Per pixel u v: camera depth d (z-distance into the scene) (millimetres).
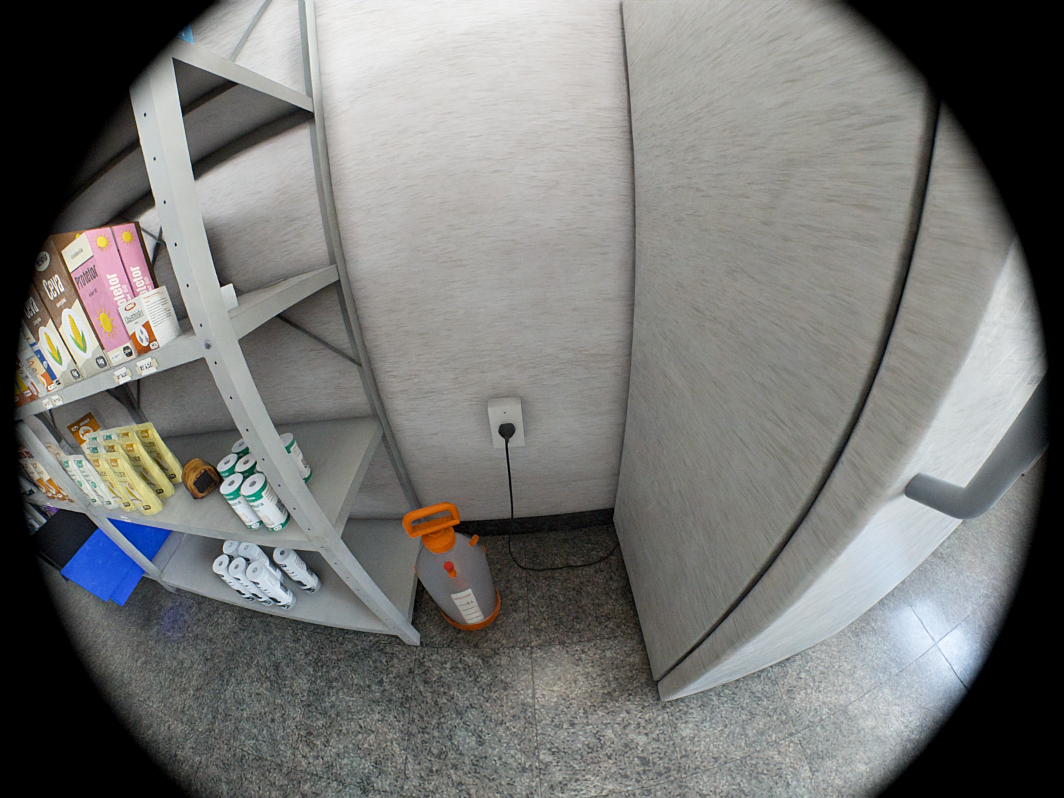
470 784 443
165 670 500
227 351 294
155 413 742
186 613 689
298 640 715
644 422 692
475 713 598
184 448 727
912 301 112
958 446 132
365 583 572
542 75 423
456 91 432
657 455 627
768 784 343
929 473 144
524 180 546
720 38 180
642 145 451
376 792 401
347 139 457
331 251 578
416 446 873
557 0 326
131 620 591
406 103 434
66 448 586
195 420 775
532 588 908
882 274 130
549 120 478
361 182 513
